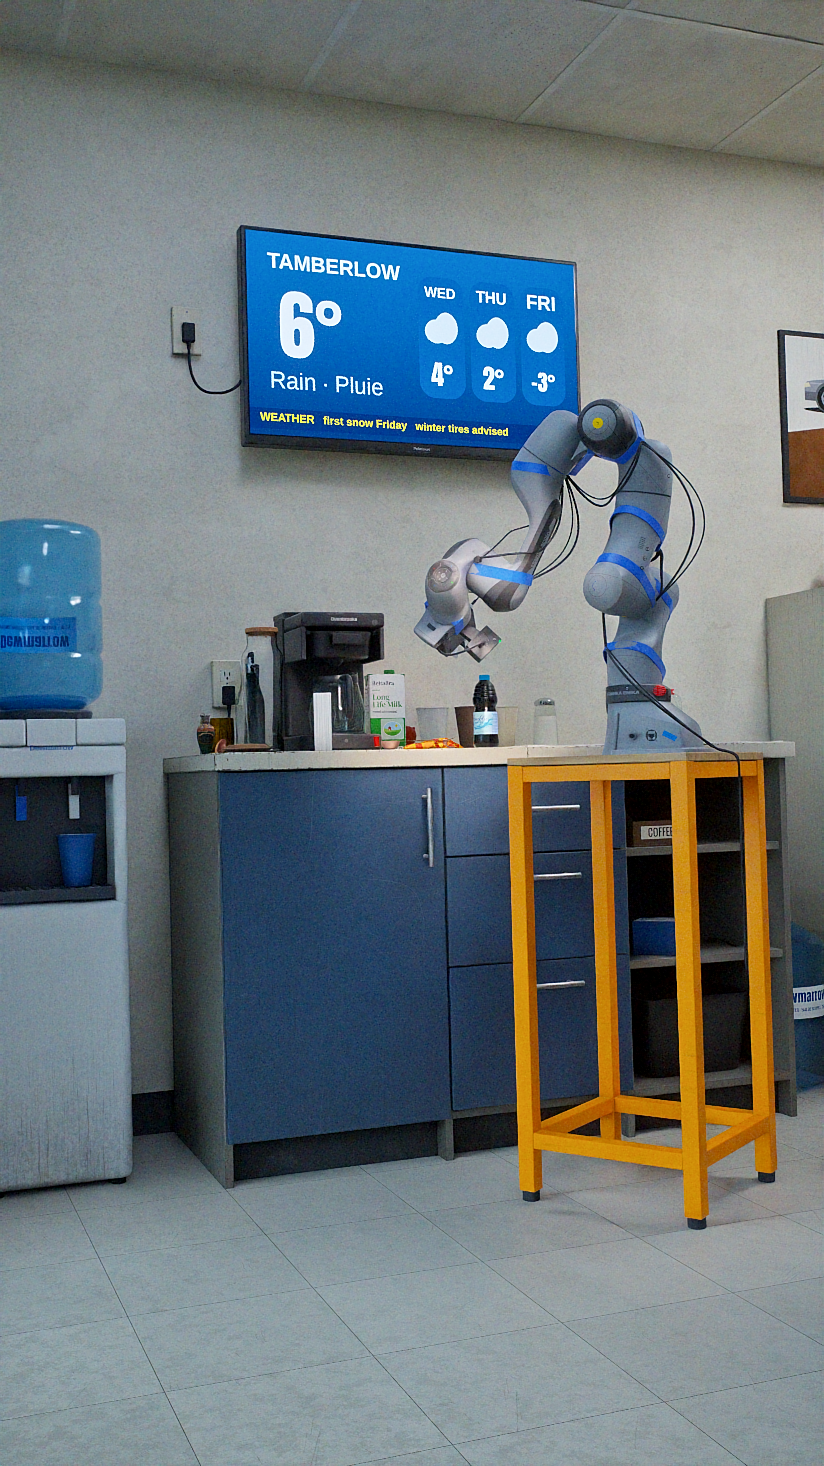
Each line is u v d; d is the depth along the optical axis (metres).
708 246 4.100
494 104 3.792
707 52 3.546
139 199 3.533
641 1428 1.844
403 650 3.728
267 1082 2.992
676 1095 3.405
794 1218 2.682
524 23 3.386
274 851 3.017
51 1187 3.018
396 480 3.740
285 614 3.387
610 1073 3.115
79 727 3.024
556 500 2.962
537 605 3.868
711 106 3.837
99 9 3.276
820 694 3.881
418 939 3.121
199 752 3.532
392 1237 2.633
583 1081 3.245
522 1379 2.002
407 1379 2.012
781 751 3.450
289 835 3.029
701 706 4.033
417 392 3.666
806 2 3.326
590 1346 2.111
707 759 2.726
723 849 3.432
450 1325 2.205
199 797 3.157
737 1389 1.952
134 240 3.525
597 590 2.827
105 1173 3.008
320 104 3.708
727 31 3.440
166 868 3.492
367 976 3.077
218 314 3.592
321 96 3.709
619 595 2.817
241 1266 2.497
